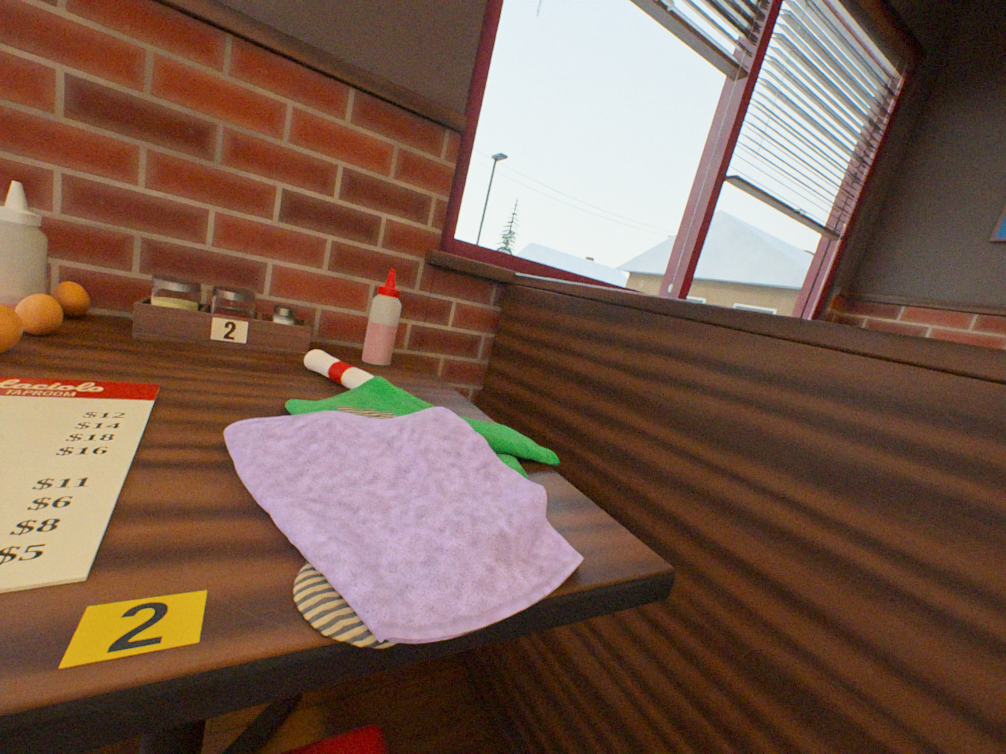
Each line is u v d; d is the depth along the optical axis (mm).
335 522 301
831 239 1854
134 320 644
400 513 324
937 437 396
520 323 1025
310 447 372
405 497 339
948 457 389
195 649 204
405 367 871
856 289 1939
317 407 465
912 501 406
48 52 645
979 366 379
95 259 733
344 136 852
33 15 629
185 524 284
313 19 790
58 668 183
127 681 184
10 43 627
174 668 193
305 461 360
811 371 488
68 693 175
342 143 854
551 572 314
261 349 735
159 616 216
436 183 960
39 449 324
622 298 750
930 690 384
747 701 510
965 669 368
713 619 554
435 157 944
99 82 678
